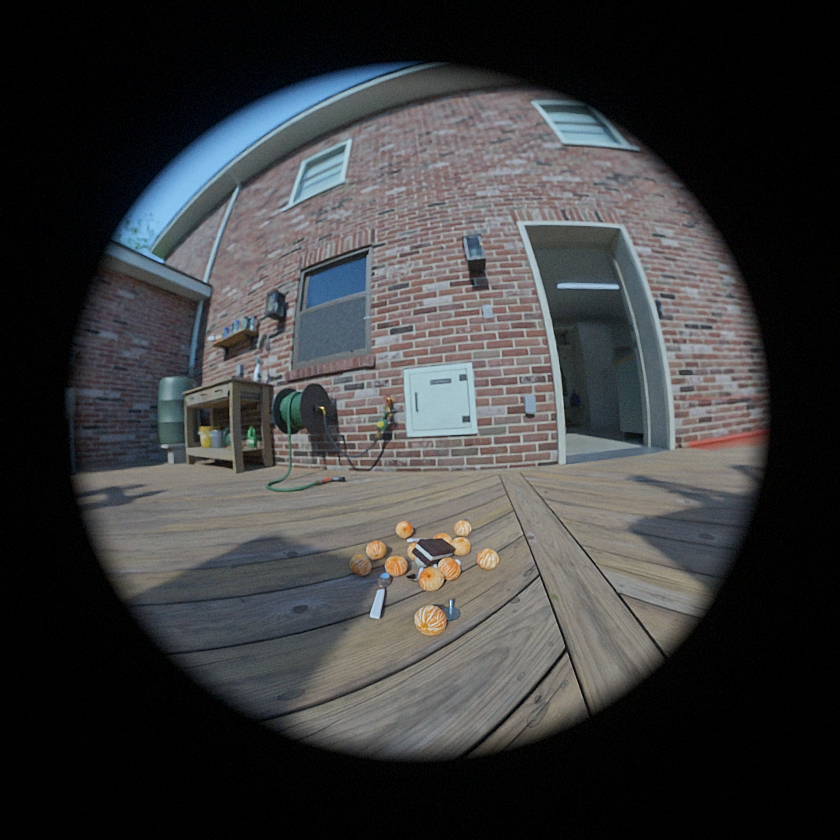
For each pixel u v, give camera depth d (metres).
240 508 0.843
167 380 1.868
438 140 1.717
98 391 1.301
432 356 1.675
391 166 1.848
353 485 1.347
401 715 0.144
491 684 0.177
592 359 3.513
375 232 1.844
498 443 1.545
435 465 1.649
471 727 0.123
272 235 2.245
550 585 0.358
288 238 2.151
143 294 1.716
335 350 1.919
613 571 0.335
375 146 1.934
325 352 1.945
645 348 1.377
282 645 0.233
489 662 0.214
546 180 1.436
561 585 0.348
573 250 2.102
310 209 2.101
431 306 1.686
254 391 1.881
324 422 1.597
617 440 2.009
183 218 2.924
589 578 0.342
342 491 1.211
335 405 1.852
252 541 0.575
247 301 2.261
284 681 0.171
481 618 0.309
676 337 1.176
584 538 0.499
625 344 3.781
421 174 1.750
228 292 2.412
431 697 0.168
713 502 0.406
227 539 0.555
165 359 2.165
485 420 1.572
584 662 0.171
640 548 0.372
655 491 0.639
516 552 0.514
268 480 1.426
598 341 3.472
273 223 2.271
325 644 0.252
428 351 1.686
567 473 1.172
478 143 1.598
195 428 2.180
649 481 0.752
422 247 1.720
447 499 1.019
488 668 0.204
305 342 2.011
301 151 2.341
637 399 1.706
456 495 1.066
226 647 0.200
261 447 1.953
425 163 1.744
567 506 0.736
